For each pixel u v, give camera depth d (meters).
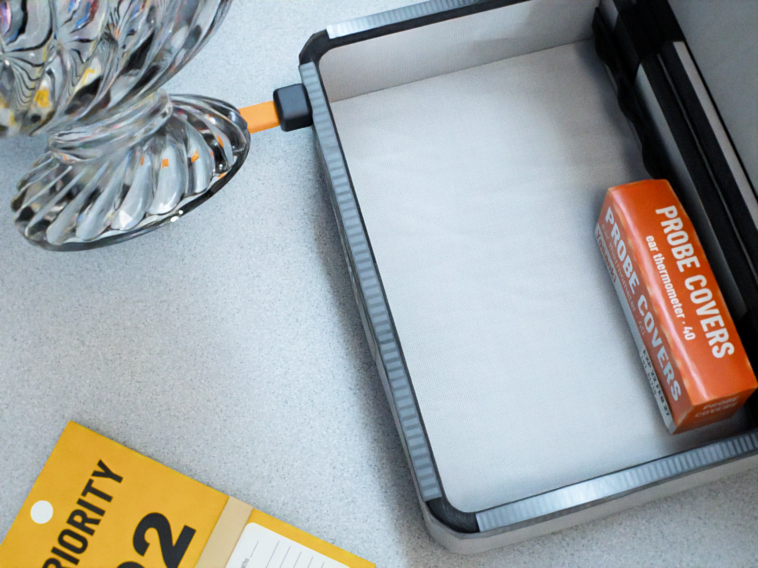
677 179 0.523
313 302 0.552
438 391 0.517
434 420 0.512
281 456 0.522
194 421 0.530
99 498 0.502
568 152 0.564
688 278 0.487
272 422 0.529
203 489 0.502
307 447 0.523
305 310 0.550
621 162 0.561
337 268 0.558
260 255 0.563
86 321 0.552
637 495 0.468
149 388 0.537
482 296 0.535
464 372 0.521
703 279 0.486
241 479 0.518
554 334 0.526
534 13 0.558
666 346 0.478
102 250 0.567
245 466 0.521
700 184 0.502
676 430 0.497
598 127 0.569
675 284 0.486
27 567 0.490
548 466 0.502
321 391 0.534
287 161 0.583
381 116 0.575
